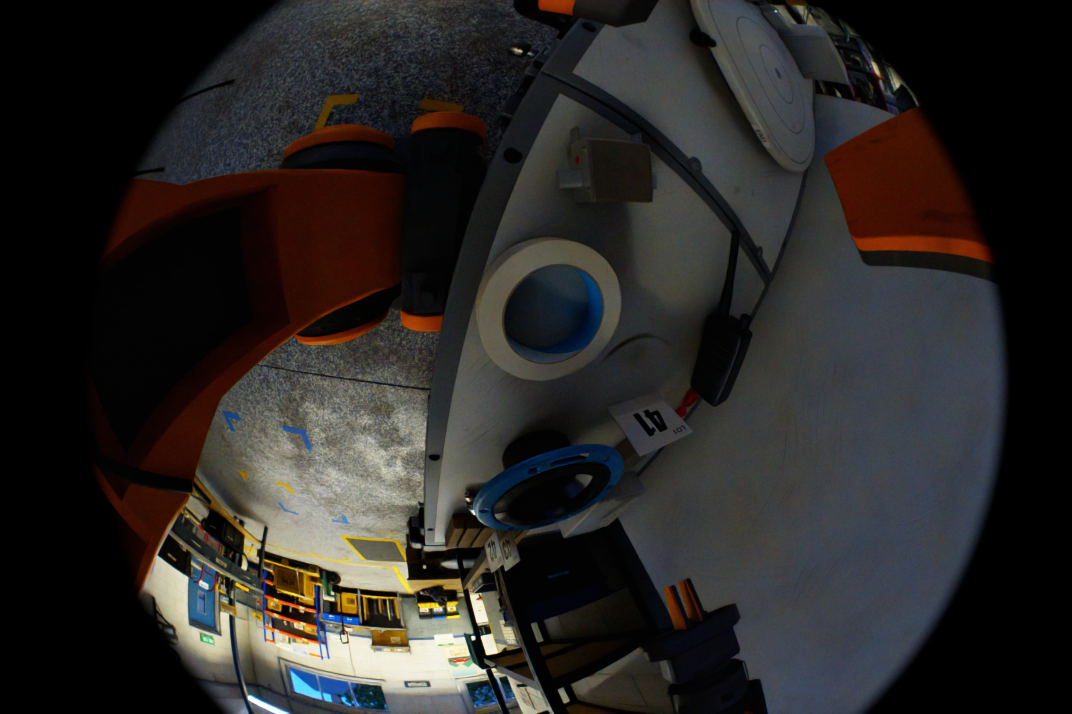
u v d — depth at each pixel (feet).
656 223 0.570
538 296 0.610
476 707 5.764
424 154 1.135
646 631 1.589
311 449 2.903
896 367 0.296
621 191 0.412
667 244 0.621
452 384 0.679
